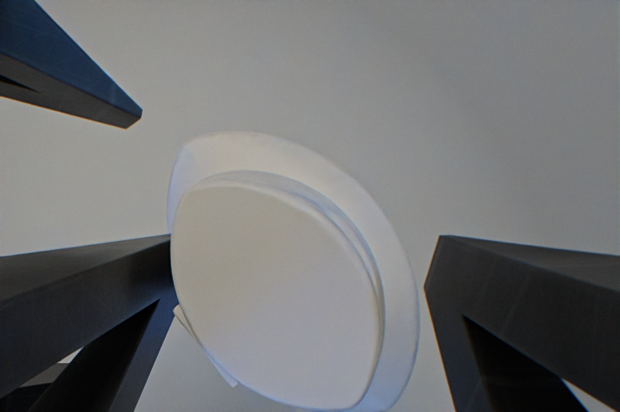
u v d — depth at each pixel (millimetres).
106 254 76
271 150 100
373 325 74
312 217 73
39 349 58
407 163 315
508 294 66
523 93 299
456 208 313
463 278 79
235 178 80
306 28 318
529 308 62
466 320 78
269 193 74
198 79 336
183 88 339
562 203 302
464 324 78
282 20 320
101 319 71
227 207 76
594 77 292
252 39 325
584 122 295
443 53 304
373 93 315
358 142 320
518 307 64
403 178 317
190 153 105
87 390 83
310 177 98
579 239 302
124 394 85
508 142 303
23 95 98
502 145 304
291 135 328
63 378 85
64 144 362
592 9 289
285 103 326
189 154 105
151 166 350
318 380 79
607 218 298
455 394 80
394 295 99
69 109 100
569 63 293
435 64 306
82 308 65
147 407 374
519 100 300
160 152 347
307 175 98
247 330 81
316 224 73
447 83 306
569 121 296
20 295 52
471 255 77
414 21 306
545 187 302
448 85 306
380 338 80
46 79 86
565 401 69
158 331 95
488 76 301
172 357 365
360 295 74
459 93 305
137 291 82
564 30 292
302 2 317
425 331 326
